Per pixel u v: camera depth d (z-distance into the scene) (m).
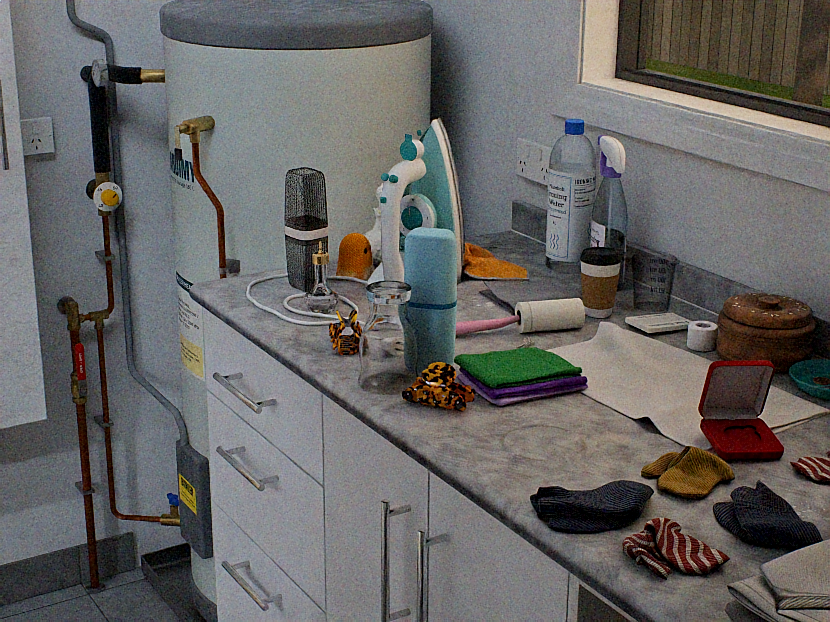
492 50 2.647
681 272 2.246
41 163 2.781
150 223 2.946
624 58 2.439
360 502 1.935
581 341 2.070
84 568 3.094
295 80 2.418
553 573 1.534
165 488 3.157
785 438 1.739
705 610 1.349
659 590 1.385
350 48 2.425
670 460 1.648
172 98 2.569
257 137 2.458
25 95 2.724
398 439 1.756
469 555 1.691
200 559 2.874
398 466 1.816
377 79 2.473
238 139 2.470
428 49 2.609
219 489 2.425
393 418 1.790
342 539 2.009
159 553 3.165
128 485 3.103
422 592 1.730
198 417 2.743
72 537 3.066
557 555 1.480
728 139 2.109
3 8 2.478
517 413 1.809
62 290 2.884
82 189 2.843
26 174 2.771
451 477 1.653
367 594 1.966
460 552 1.710
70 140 2.799
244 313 2.180
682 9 9.973
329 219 2.513
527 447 1.708
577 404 1.839
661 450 1.702
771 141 2.037
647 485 1.579
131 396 3.042
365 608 1.980
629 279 2.363
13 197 2.588
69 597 3.048
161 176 2.928
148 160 2.902
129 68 2.658
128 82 2.661
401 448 1.754
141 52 2.825
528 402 1.844
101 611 2.994
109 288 2.885
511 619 1.630
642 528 1.509
